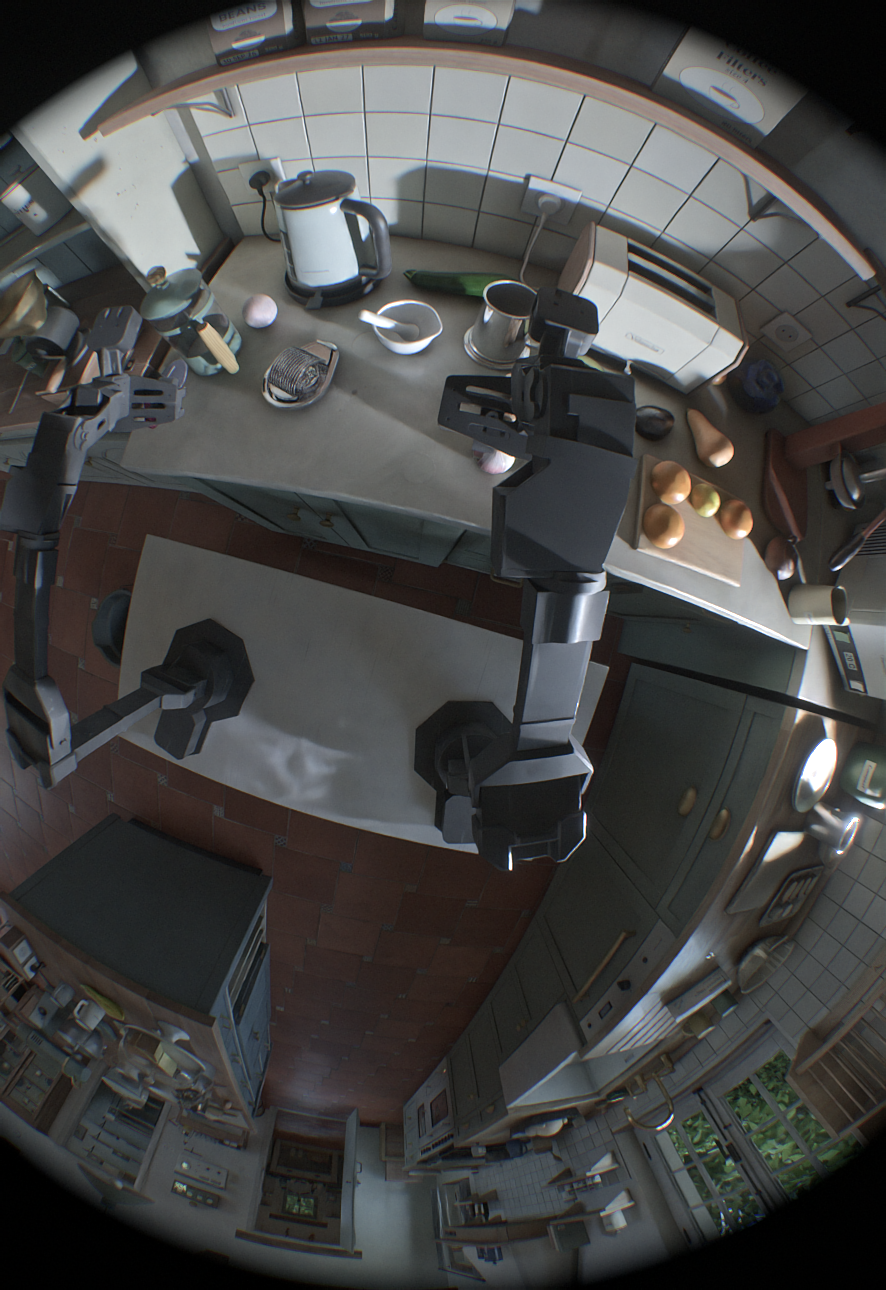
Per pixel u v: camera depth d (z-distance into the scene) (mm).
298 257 353
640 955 779
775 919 660
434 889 1537
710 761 860
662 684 1169
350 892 1513
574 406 148
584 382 144
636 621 1382
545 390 151
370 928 1541
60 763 254
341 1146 2072
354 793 722
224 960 862
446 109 151
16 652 222
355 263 392
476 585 1430
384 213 394
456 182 307
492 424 257
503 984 1459
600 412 149
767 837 617
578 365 168
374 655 700
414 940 1564
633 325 397
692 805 861
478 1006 1660
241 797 1439
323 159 250
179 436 473
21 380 401
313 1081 1718
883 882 417
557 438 156
